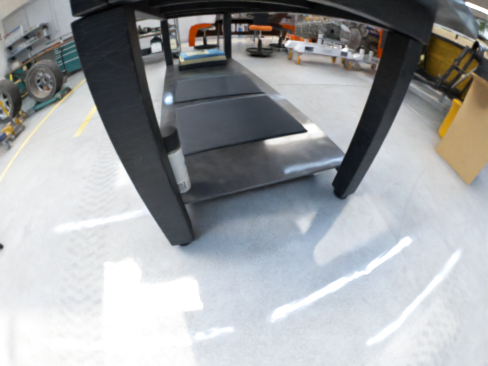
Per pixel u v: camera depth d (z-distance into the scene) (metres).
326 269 0.564
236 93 1.121
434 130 1.357
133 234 0.631
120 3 0.144
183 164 0.526
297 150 0.750
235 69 1.546
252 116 0.922
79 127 1.199
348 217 0.701
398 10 0.204
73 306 0.414
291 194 0.778
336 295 0.502
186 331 0.431
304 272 0.561
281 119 0.905
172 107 1.010
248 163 0.691
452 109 1.095
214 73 1.459
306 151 0.748
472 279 0.430
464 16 0.127
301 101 1.416
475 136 0.723
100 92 0.216
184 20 3.849
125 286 0.500
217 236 0.646
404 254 0.574
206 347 0.404
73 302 0.423
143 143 0.304
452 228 0.627
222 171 0.661
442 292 0.438
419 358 0.301
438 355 0.281
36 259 0.489
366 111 0.506
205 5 0.811
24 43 2.106
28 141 1.138
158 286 0.515
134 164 0.327
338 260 0.583
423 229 0.641
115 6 0.145
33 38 2.251
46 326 0.332
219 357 0.386
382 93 0.428
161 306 0.473
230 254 0.603
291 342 0.415
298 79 1.829
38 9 1.803
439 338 0.323
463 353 0.239
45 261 0.495
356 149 0.592
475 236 0.572
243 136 0.795
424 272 0.510
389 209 0.723
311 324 0.448
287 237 0.647
